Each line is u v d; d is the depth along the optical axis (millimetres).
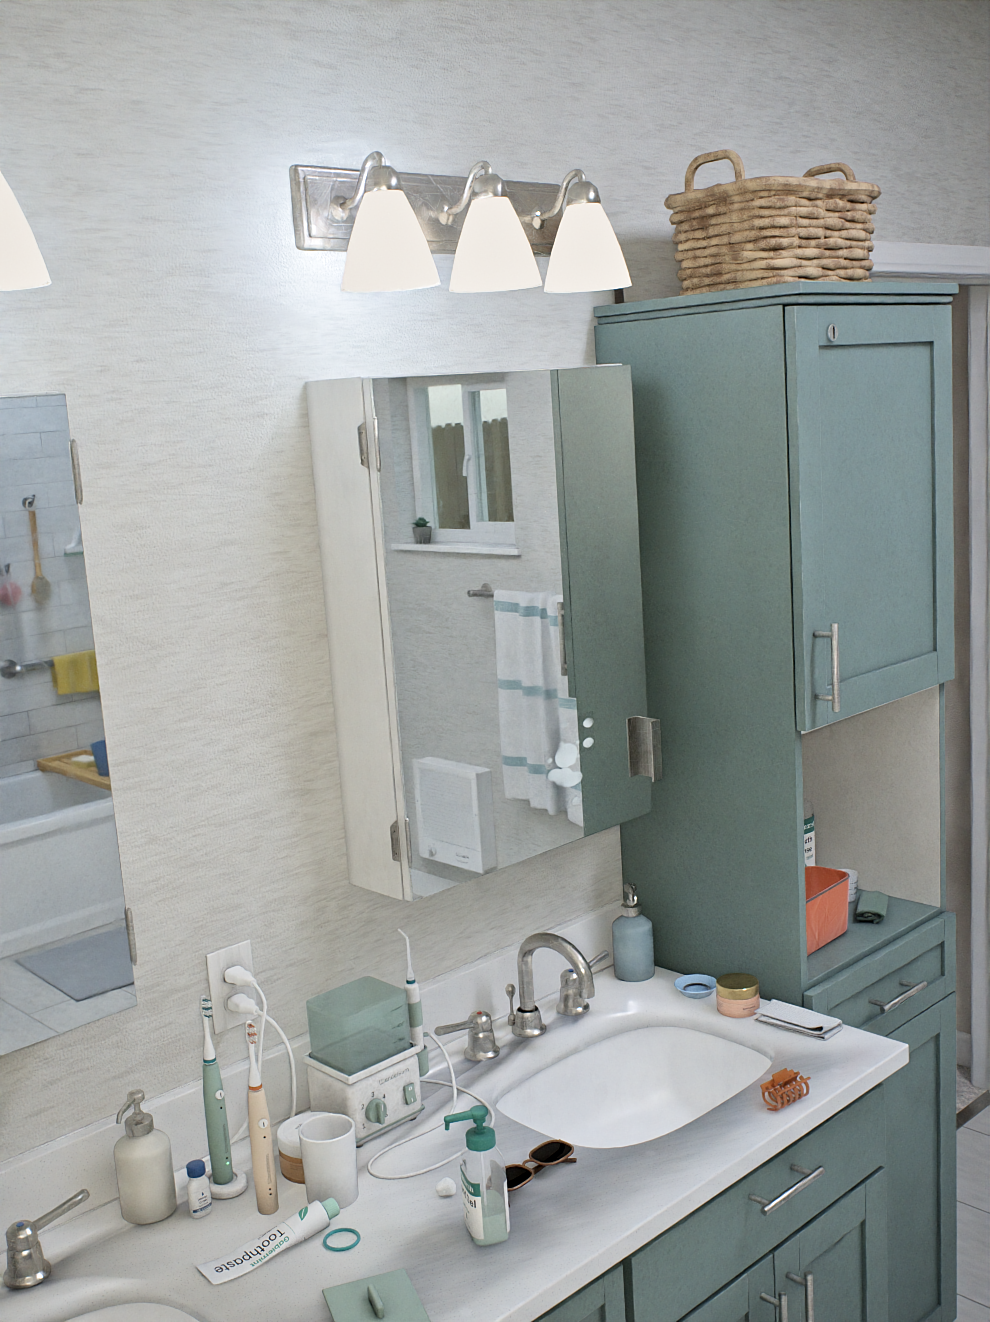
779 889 2209
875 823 2565
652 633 2308
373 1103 1872
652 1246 1723
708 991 2258
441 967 2180
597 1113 2217
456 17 2037
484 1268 1601
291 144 1864
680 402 2186
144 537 1766
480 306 2117
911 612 2316
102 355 1706
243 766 1897
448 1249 1642
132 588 1761
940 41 2931
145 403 1751
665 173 2377
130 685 1770
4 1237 1694
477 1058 2106
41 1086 1733
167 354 1766
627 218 2322
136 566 1762
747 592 2156
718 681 2226
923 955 2443
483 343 2128
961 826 3707
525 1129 1901
